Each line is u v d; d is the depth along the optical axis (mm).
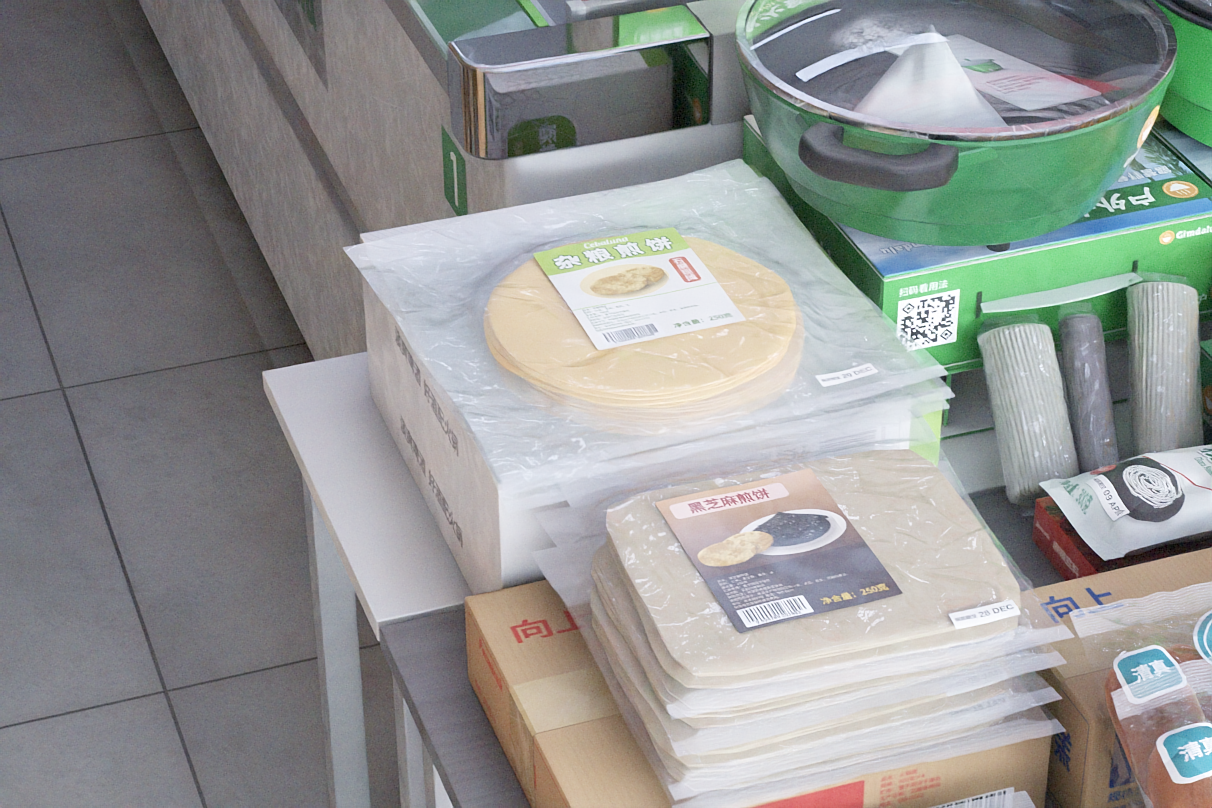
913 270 1947
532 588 1777
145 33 4066
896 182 1813
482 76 2098
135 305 3420
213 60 3400
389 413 2040
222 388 3261
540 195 2170
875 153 1830
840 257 2011
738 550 1652
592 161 2170
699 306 1842
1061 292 1996
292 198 3065
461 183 2299
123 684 2800
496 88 2103
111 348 3337
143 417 3210
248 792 2661
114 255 3524
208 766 2693
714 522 1675
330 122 2779
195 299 3431
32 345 3343
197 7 3439
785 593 1617
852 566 1639
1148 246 2011
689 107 2170
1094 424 1957
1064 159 1882
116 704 2773
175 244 3546
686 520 1676
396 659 1827
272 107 3075
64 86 3923
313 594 2221
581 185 2179
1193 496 1861
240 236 3562
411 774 1972
